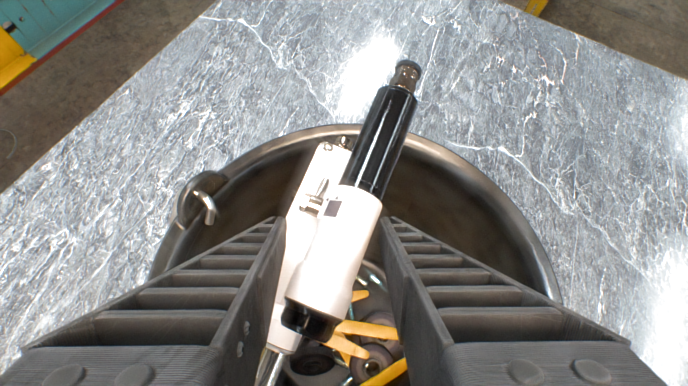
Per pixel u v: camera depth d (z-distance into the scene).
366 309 0.515
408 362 0.079
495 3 0.808
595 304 0.545
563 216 0.602
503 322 0.064
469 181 0.323
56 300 0.503
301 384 0.471
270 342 0.113
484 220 0.329
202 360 0.051
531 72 0.729
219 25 0.732
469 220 0.345
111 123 0.624
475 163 0.634
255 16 0.748
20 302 0.499
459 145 0.647
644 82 0.736
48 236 0.539
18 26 0.747
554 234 0.587
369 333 0.458
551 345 0.054
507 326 0.064
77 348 0.053
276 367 0.113
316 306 0.096
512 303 0.072
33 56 0.780
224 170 0.305
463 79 0.711
